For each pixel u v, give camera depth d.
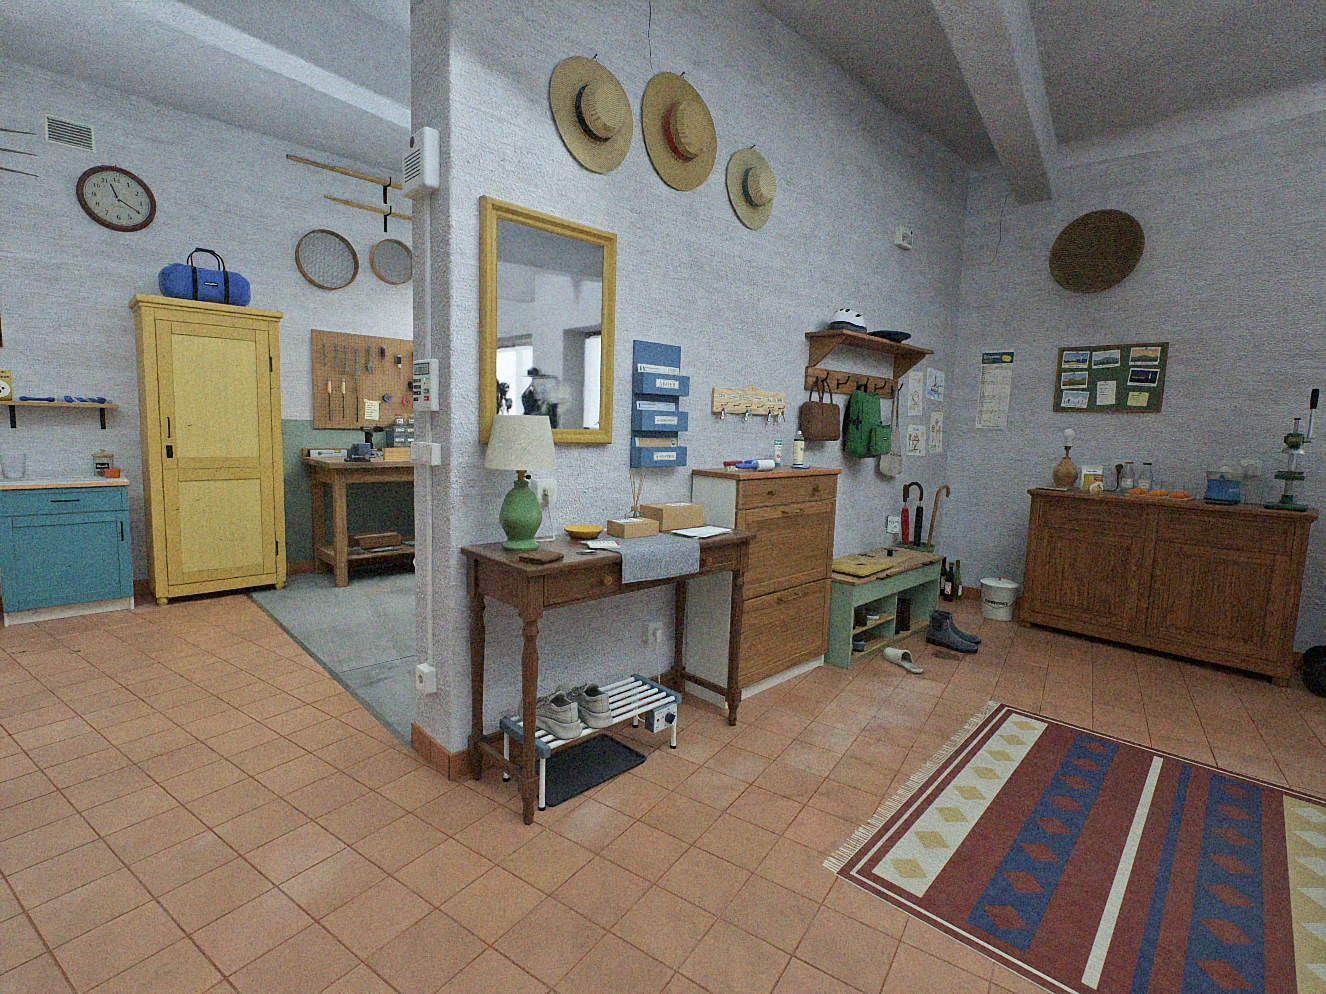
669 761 2.367
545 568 1.875
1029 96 3.042
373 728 2.541
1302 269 3.453
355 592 4.442
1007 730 2.693
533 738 1.944
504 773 2.200
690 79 2.657
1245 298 3.622
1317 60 3.136
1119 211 3.958
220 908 1.604
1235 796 2.250
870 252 3.793
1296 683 3.329
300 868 1.753
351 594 4.390
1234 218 3.638
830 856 1.875
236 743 2.395
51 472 3.898
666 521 2.550
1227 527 3.402
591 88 2.217
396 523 5.400
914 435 4.435
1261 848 1.968
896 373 4.116
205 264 4.323
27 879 1.680
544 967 1.462
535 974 1.443
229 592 4.345
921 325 4.351
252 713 2.633
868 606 3.797
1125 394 4.035
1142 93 3.489
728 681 2.794
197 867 1.744
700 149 2.594
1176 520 3.559
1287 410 3.522
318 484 4.852
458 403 2.088
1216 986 1.466
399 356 5.225
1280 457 3.552
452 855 1.824
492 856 1.825
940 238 4.422
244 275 4.482
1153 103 3.590
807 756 2.434
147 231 4.098
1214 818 2.116
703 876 1.773
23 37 3.397
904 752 2.488
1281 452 3.374
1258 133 3.550
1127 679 3.309
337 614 3.949
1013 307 4.482
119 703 2.684
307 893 1.663
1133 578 3.705
